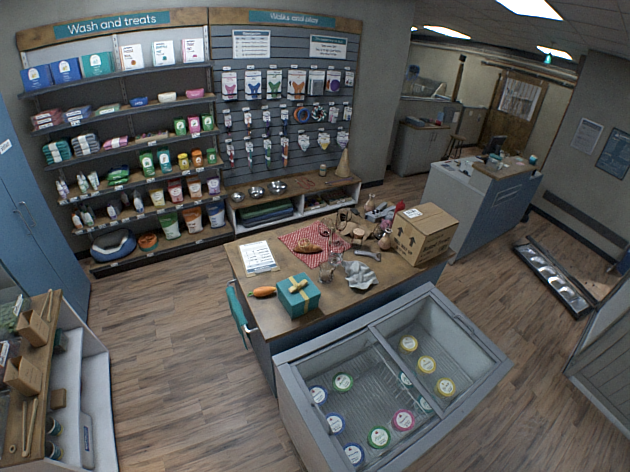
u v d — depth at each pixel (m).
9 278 1.019
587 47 2.345
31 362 0.848
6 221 1.053
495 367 0.948
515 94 7.149
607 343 1.313
